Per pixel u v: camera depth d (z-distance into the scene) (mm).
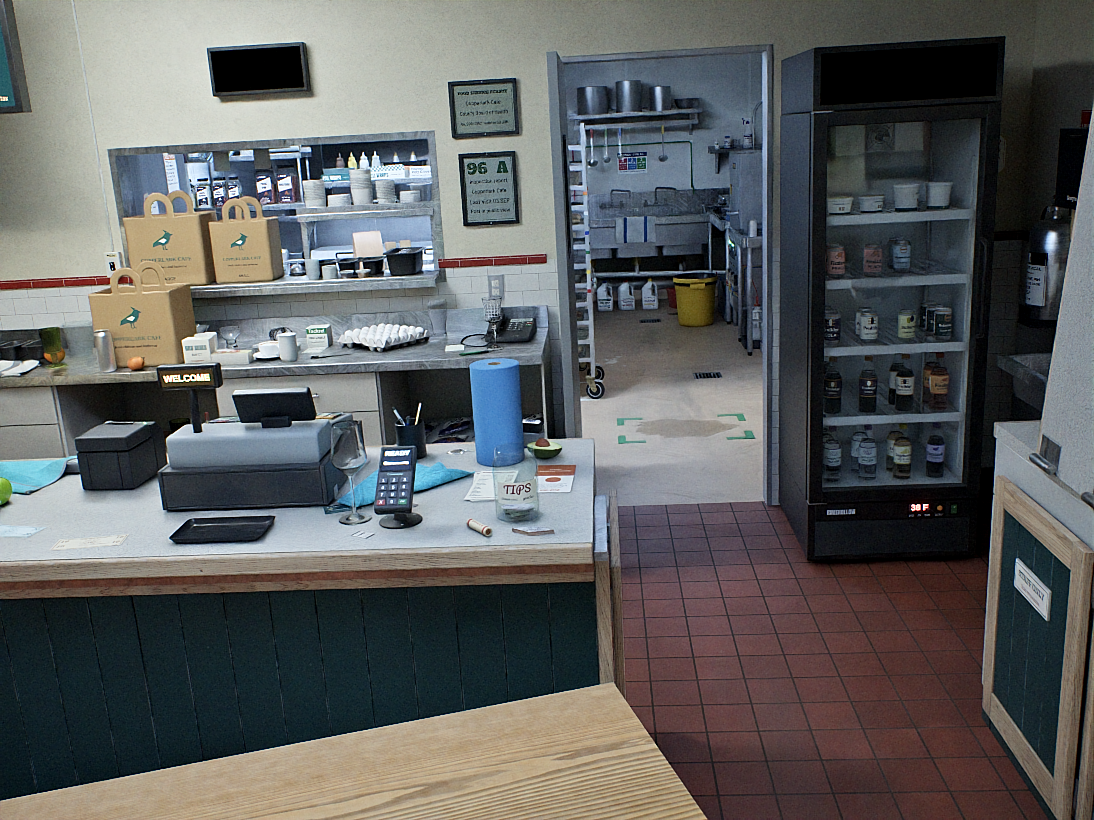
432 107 4471
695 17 4325
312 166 10767
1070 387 2360
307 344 4577
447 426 4558
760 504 4889
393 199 4650
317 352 4380
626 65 10355
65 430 4312
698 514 4807
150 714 2417
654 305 10305
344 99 4480
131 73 4494
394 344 4339
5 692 2420
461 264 4635
